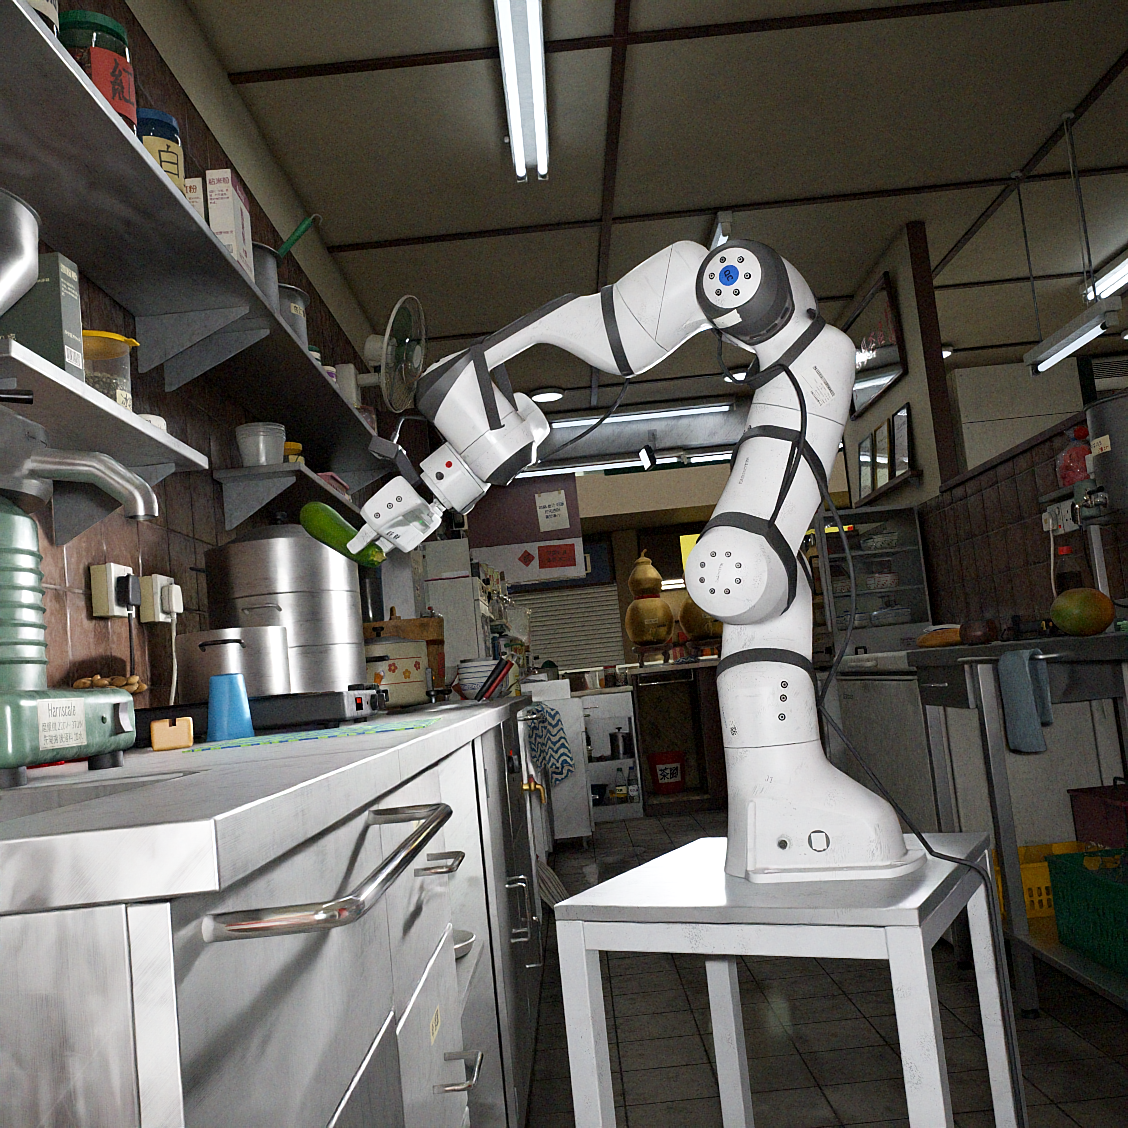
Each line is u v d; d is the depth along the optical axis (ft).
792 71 10.881
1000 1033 4.334
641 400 23.466
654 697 24.110
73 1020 1.424
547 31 9.794
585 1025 3.823
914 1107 3.286
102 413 4.612
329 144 11.385
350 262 14.503
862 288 17.397
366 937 2.623
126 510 3.216
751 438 4.168
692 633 23.420
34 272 3.437
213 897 1.601
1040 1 10.036
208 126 9.159
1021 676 7.185
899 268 15.550
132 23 7.555
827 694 15.323
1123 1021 8.159
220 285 6.642
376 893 1.691
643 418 23.710
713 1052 8.384
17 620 3.146
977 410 14.975
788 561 4.019
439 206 13.101
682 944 3.666
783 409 4.089
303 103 10.561
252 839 1.596
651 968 10.926
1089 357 15.032
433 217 13.387
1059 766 10.246
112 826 1.455
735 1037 4.859
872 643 15.410
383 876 1.782
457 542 16.228
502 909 6.475
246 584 6.969
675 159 12.509
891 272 15.914
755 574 3.897
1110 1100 6.829
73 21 4.934
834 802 3.947
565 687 19.290
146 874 1.441
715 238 14.454
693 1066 8.133
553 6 9.439
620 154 12.253
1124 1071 7.248
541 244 14.550
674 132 11.876
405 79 10.327
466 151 11.828
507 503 24.864
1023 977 8.441
